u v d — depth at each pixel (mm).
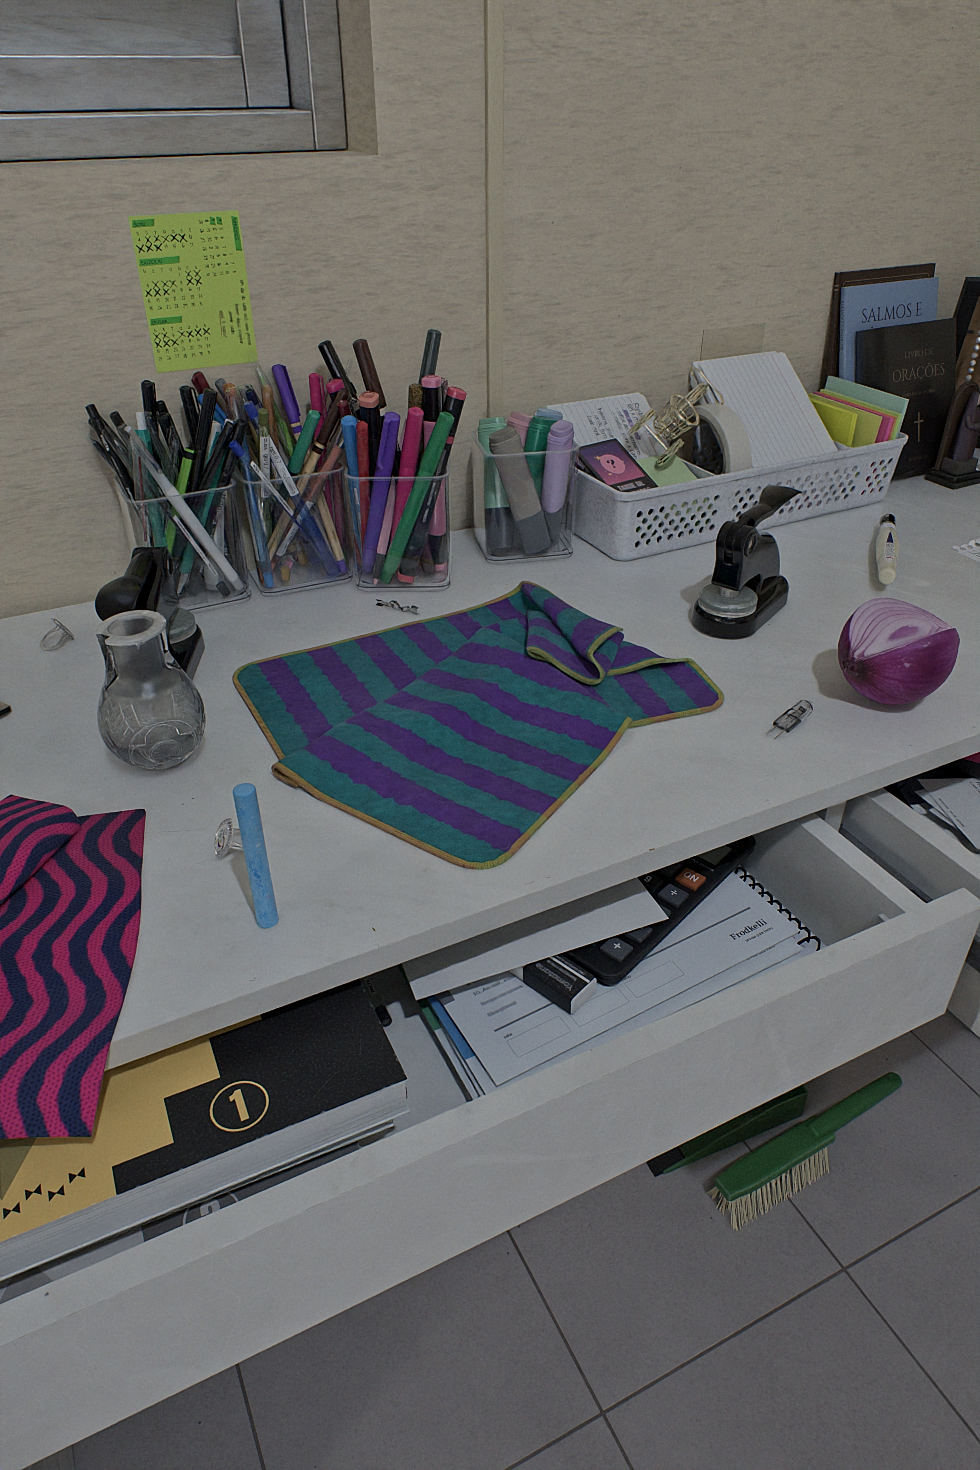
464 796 546
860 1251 1090
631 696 634
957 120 907
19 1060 400
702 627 708
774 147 838
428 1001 532
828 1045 510
